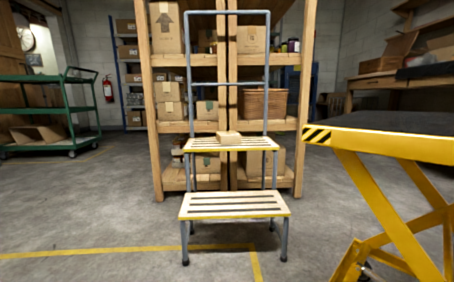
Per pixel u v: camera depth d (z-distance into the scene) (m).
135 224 1.135
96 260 0.891
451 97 2.183
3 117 2.577
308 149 2.598
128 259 0.892
